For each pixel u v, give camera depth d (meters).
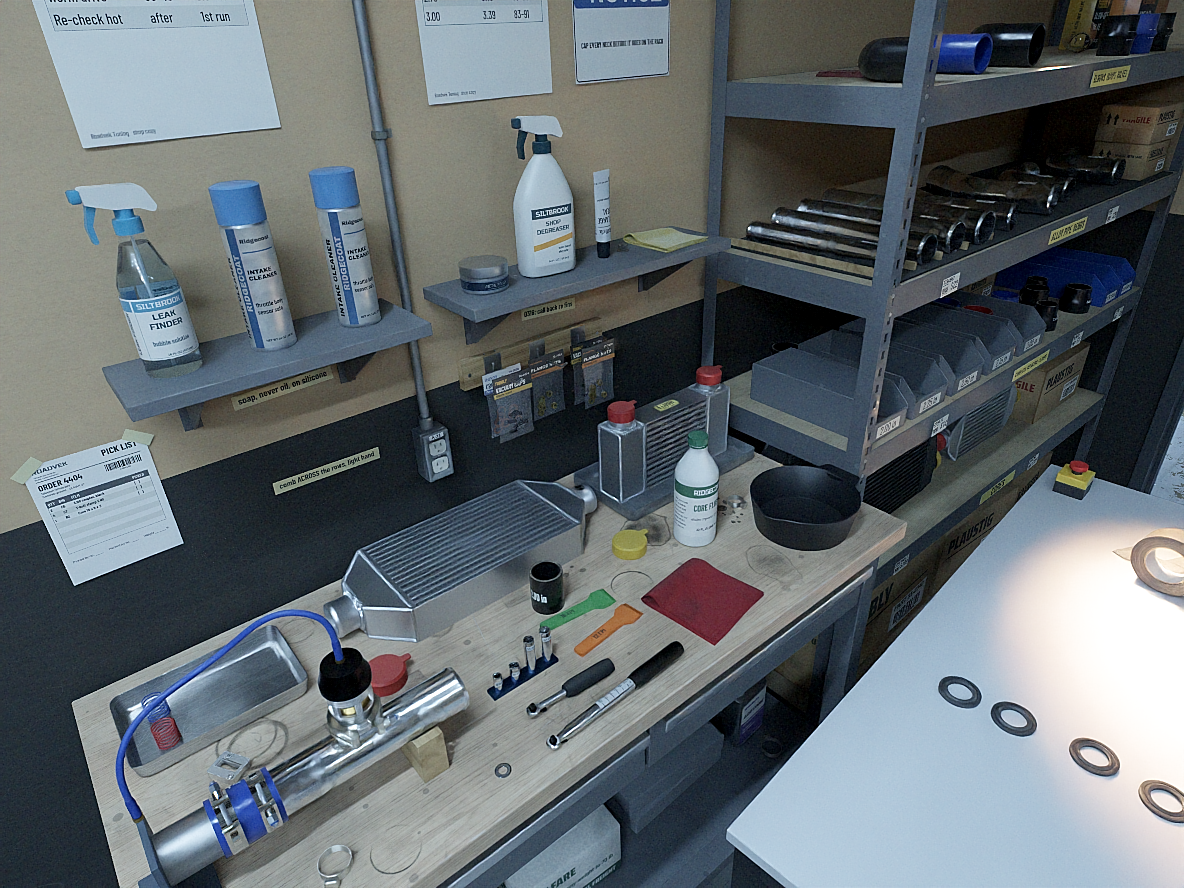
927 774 1.214
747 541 1.507
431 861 0.948
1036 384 2.526
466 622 1.330
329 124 1.155
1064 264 2.551
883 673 1.404
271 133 1.107
